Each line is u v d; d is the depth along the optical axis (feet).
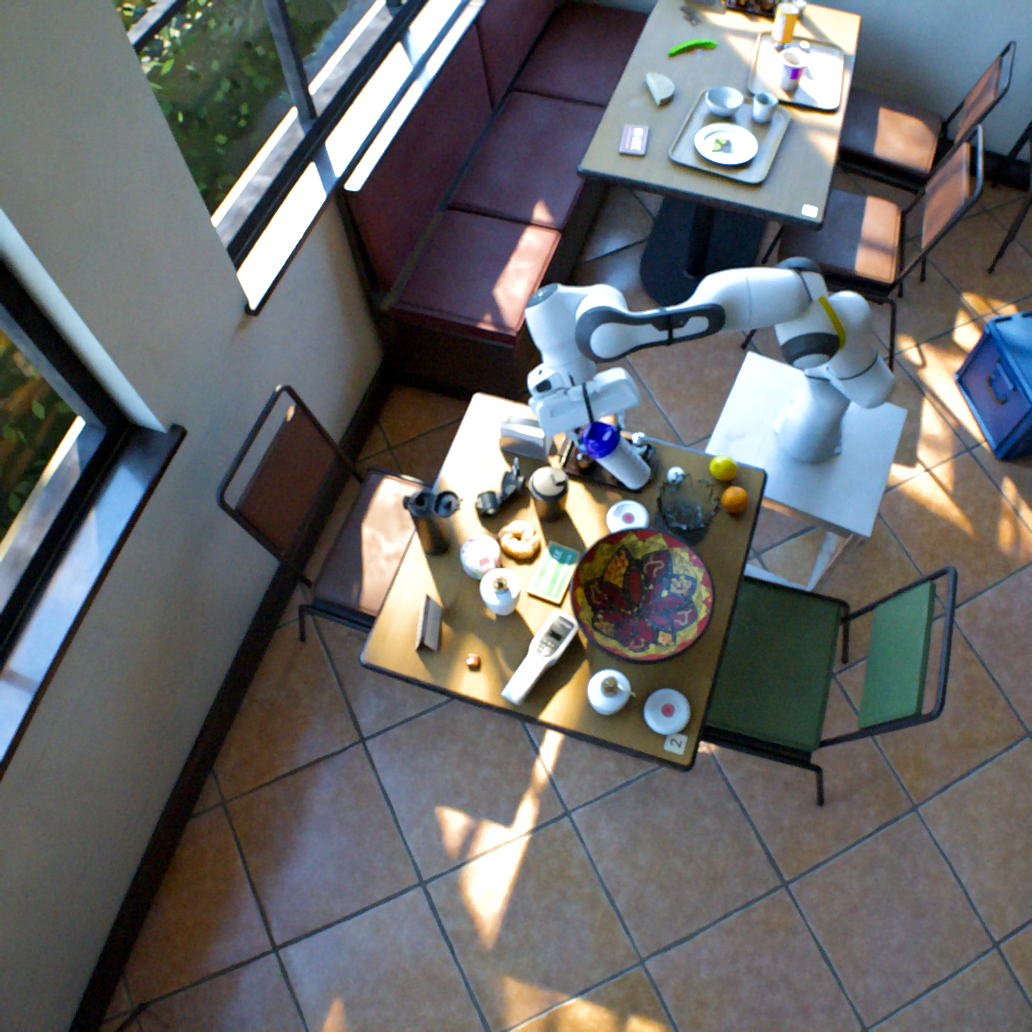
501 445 6.549
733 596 5.997
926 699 7.936
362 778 7.842
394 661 5.887
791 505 6.677
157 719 6.827
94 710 5.913
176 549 6.442
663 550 5.865
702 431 9.343
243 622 7.912
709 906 7.224
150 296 5.255
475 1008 6.936
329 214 7.202
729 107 8.231
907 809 7.494
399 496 7.380
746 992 6.889
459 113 8.582
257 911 7.335
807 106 8.300
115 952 6.893
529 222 8.935
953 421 9.292
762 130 8.118
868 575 8.523
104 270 4.762
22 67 3.663
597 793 7.704
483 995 6.976
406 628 5.990
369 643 5.951
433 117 8.072
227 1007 6.970
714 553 6.147
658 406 9.513
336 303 7.870
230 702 7.949
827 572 7.325
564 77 9.985
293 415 6.513
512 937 7.182
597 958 7.076
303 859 7.531
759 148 7.997
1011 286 10.152
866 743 7.783
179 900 7.387
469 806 7.696
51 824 5.697
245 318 6.440
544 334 4.868
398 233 8.016
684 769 5.502
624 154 8.022
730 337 9.897
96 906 6.544
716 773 7.735
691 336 4.668
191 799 7.661
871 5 9.483
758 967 6.975
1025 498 8.833
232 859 7.544
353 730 8.045
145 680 6.496
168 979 7.078
